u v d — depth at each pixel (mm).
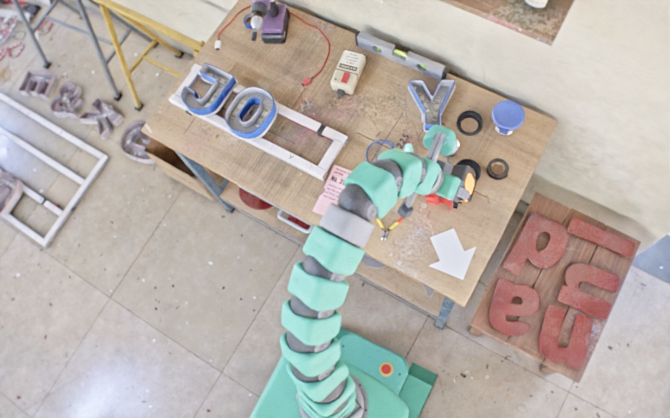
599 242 1844
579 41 1309
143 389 2243
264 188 1634
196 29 2486
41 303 2415
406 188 1070
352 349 1980
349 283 2307
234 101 1680
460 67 1676
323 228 1027
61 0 2755
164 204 2515
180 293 2366
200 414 2187
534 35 1123
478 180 1575
